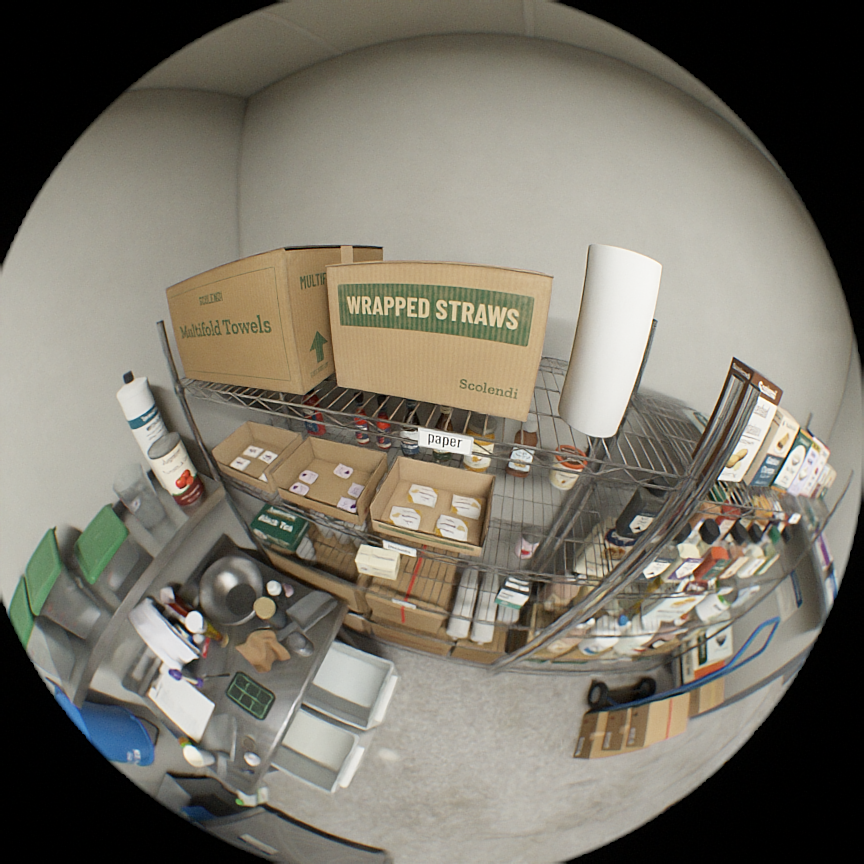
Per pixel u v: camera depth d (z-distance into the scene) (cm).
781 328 27.3
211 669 54.4
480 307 34.3
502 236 57.7
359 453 74.6
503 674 124.1
